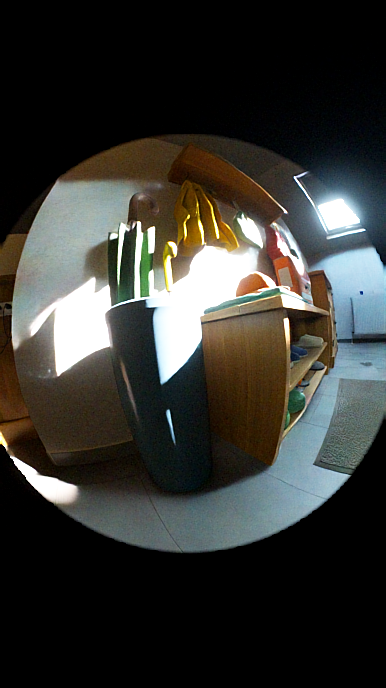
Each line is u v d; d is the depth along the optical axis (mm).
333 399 455
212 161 370
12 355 343
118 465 344
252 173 862
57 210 247
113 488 241
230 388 418
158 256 480
